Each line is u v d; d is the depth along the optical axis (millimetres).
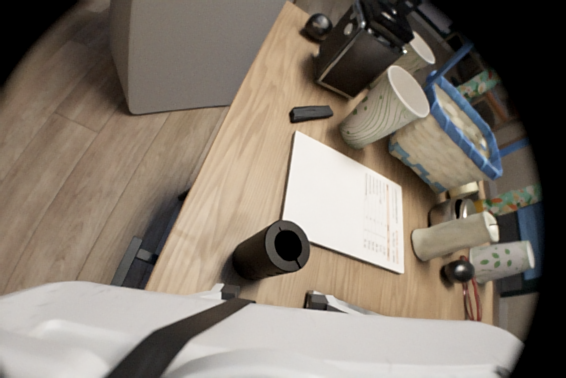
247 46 912
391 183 398
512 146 355
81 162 908
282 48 387
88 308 86
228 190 282
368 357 71
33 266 766
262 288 270
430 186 441
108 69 1040
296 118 344
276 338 79
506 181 2305
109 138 974
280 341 77
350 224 336
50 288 95
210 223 264
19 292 81
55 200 841
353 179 361
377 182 383
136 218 946
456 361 68
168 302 99
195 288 241
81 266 830
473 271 387
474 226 315
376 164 407
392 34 296
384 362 68
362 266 337
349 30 308
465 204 385
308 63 404
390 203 384
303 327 87
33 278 758
